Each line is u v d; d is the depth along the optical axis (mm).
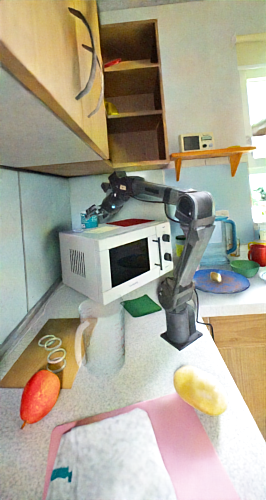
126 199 824
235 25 1434
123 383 507
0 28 158
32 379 455
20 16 191
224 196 1405
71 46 370
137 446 351
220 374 510
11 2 177
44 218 1023
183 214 547
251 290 882
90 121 490
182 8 1450
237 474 334
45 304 908
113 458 345
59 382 469
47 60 249
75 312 827
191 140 1296
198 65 1438
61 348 607
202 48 1439
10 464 371
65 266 1046
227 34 1435
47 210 1065
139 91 1389
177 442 378
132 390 488
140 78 1226
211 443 373
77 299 928
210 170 1411
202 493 314
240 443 373
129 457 335
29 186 904
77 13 368
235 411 425
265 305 789
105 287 843
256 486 319
